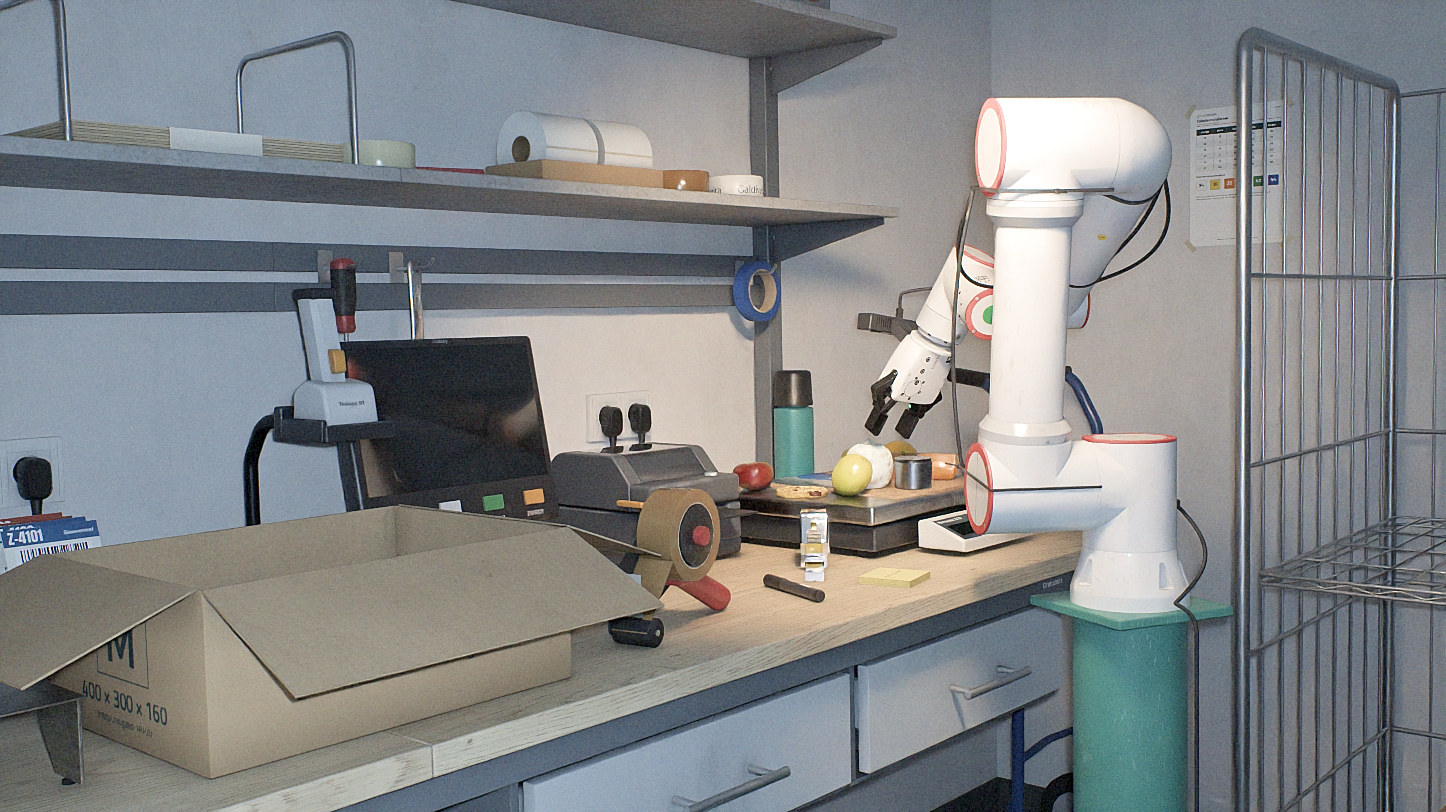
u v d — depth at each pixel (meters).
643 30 2.363
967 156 3.284
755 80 2.639
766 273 2.571
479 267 2.152
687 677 1.457
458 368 1.943
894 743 1.808
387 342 1.865
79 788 1.119
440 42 2.126
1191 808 3.140
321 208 1.978
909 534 2.133
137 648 1.201
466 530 1.525
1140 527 1.715
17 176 1.537
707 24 2.326
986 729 3.425
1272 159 2.927
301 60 1.947
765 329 2.662
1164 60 3.069
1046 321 1.665
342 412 1.597
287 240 1.938
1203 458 3.068
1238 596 2.167
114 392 1.761
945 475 2.312
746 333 2.692
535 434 2.025
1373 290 2.812
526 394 2.027
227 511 1.882
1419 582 2.720
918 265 3.139
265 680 1.164
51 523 1.598
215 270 1.824
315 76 1.965
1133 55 3.115
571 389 2.350
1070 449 1.719
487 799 1.368
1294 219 2.906
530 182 1.836
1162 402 3.122
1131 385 3.169
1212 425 3.050
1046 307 1.661
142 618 1.088
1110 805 1.739
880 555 2.109
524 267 2.220
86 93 1.724
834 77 2.882
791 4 2.240
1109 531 1.729
